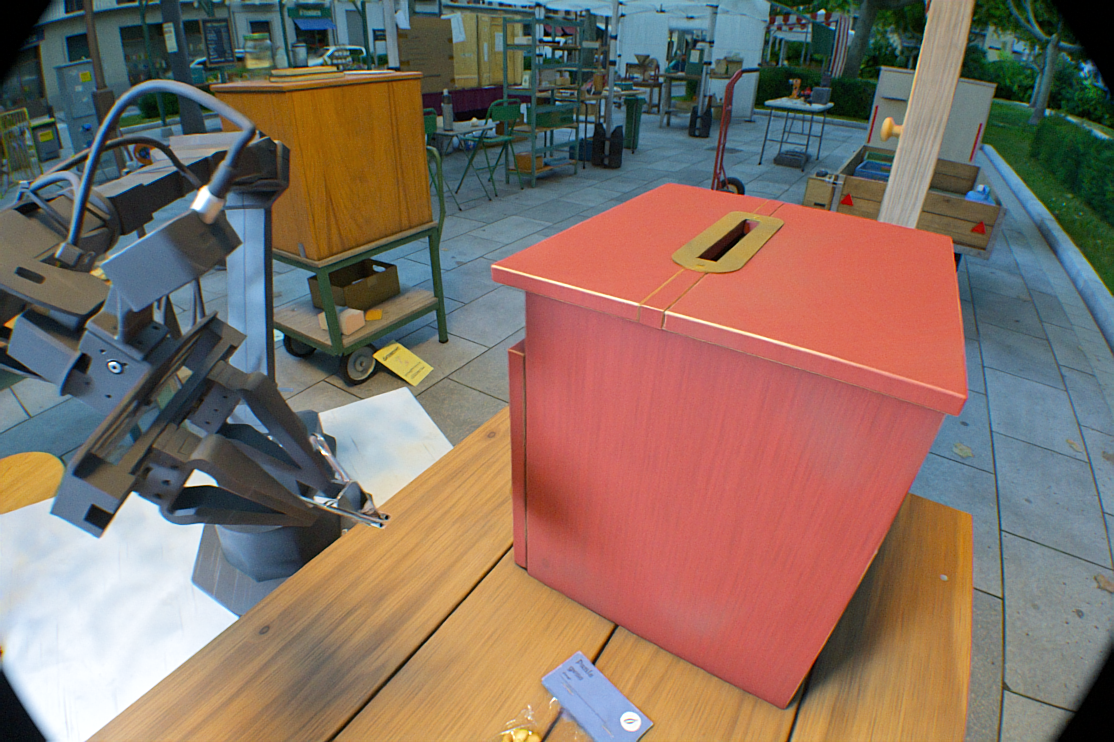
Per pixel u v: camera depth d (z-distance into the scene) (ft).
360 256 6.286
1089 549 4.694
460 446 2.132
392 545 1.710
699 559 1.197
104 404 0.821
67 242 0.810
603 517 1.313
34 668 1.456
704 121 26.036
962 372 0.785
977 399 7.029
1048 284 11.060
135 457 0.739
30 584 1.738
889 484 0.873
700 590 1.240
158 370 0.825
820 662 1.381
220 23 22.062
